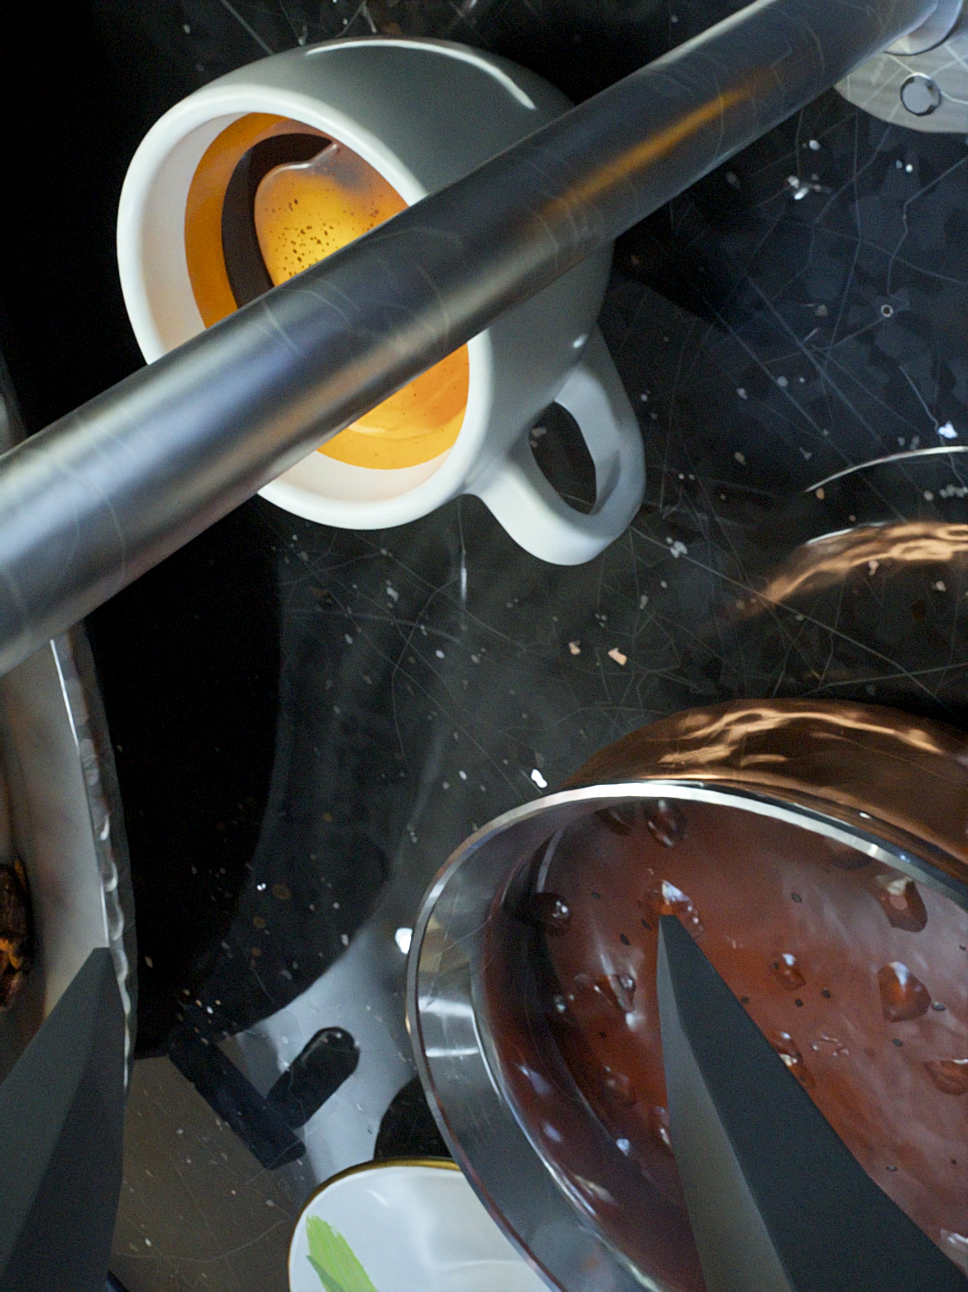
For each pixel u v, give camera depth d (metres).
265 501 0.389
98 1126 0.179
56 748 0.363
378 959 0.443
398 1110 0.469
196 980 0.491
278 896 0.453
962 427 0.294
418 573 0.375
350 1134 0.486
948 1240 0.348
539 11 0.300
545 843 0.355
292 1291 0.504
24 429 0.333
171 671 0.434
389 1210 0.463
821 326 0.299
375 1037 0.459
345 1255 0.486
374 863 0.426
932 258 0.283
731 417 0.317
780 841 0.324
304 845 0.437
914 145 0.276
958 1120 0.332
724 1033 0.176
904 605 0.316
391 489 0.292
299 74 0.264
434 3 0.310
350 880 0.434
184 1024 0.504
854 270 0.291
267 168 0.288
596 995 0.369
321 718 0.412
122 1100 0.191
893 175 0.280
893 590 0.316
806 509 0.318
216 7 0.335
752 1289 0.163
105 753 0.363
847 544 0.317
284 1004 0.473
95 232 0.379
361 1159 0.489
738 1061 0.172
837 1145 0.163
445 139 0.262
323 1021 0.468
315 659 0.404
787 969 0.337
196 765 0.446
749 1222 0.161
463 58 0.280
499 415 0.271
